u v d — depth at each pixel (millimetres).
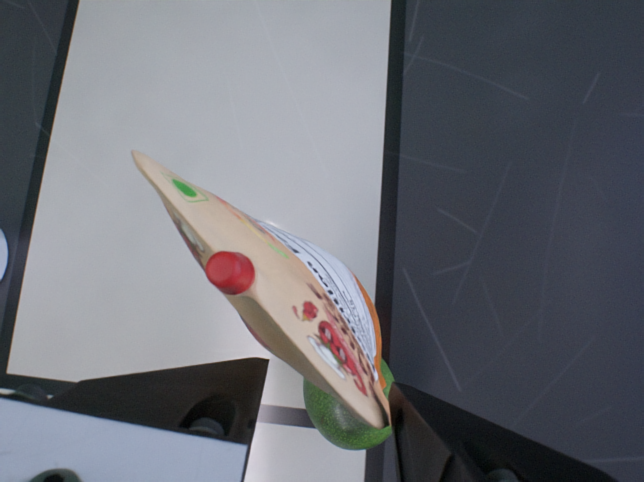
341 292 168
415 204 390
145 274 416
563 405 344
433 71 411
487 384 355
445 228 383
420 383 363
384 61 420
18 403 64
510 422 347
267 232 148
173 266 413
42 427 61
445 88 406
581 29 397
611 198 367
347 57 427
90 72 469
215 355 392
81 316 418
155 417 72
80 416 64
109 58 468
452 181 389
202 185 424
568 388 345
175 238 418
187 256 413
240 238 117
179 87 448
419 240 384
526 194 378
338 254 392
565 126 383
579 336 351
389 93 413
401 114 408
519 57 401
